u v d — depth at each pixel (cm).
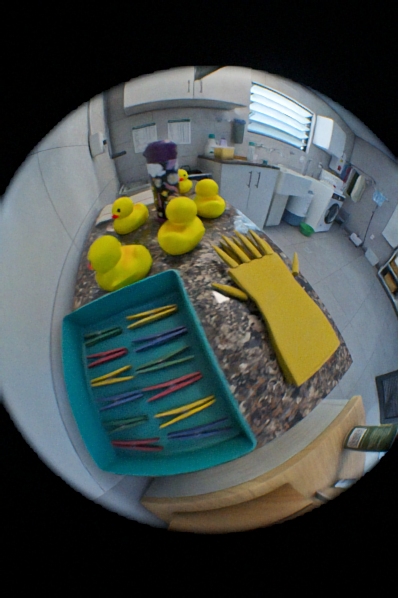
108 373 14.6
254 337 18.2
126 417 12.0
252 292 19.2
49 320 13.0
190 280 22.4
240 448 8.6
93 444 6.6
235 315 19.7
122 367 15.3
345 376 82.0
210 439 11.5
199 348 17.2
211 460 7.7
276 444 16.8
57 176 10.5
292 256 150.3
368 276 150.0
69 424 7.3
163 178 21.3
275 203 145.8
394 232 82.6
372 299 125.8
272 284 19.6
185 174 35.9
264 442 11.1
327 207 139.2
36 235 9.9
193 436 11.0
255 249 22.8
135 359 16.0
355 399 12.9
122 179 88.3
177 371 15.7
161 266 23.8
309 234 171.4
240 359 16.8
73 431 7.1
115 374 13.9
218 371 11.7
